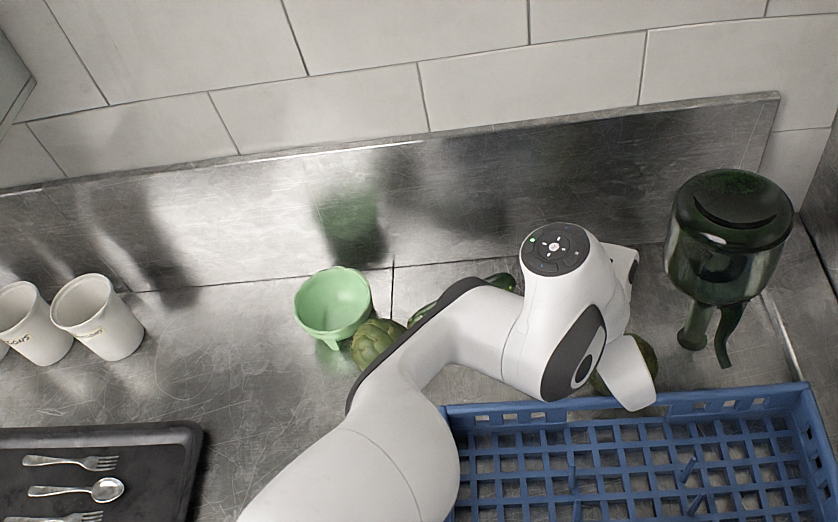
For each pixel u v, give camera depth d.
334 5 0.776
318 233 1.091
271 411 1.026
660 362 0.964
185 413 1.052
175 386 1.089
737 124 0.890
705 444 0.866
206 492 0.960
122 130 0.938
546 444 0.900
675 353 0.969
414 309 1.101
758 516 0.793
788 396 0.822
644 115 0.881
